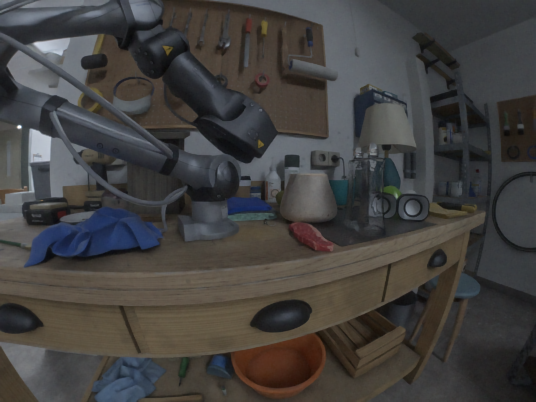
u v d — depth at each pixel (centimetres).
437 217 43.2
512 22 63.9
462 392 42.3
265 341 26.0
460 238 47.3
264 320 24.0
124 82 55.8
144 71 21.7
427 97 106.8
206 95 25.0
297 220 38.8
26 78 104.3
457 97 89.9
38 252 12.0
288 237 31.0
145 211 45.5
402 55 109.2
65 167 51.6
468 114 107.3
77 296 13.2
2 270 8.8
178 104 65.3
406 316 90.2
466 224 40.3
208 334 22.7
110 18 13.1
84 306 16.2
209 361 61.6
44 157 206.8
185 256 21.5
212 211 30.1
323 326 29.6
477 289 62.9
